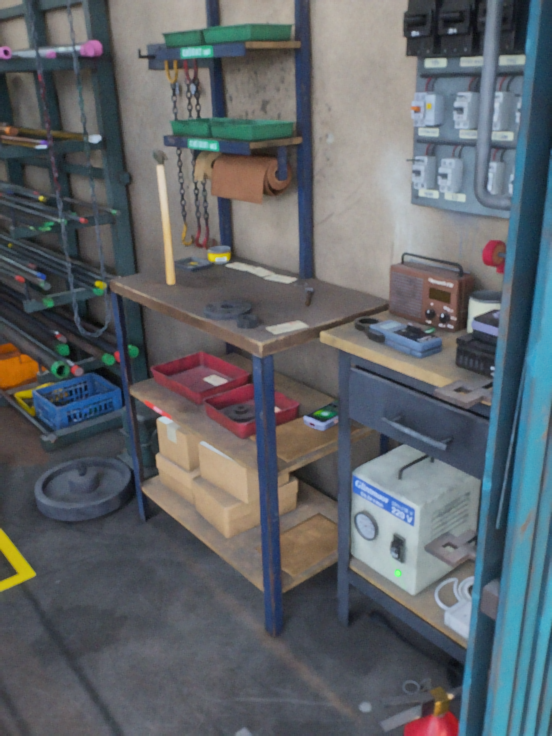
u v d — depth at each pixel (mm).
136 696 1729
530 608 703
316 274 2051
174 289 1968
